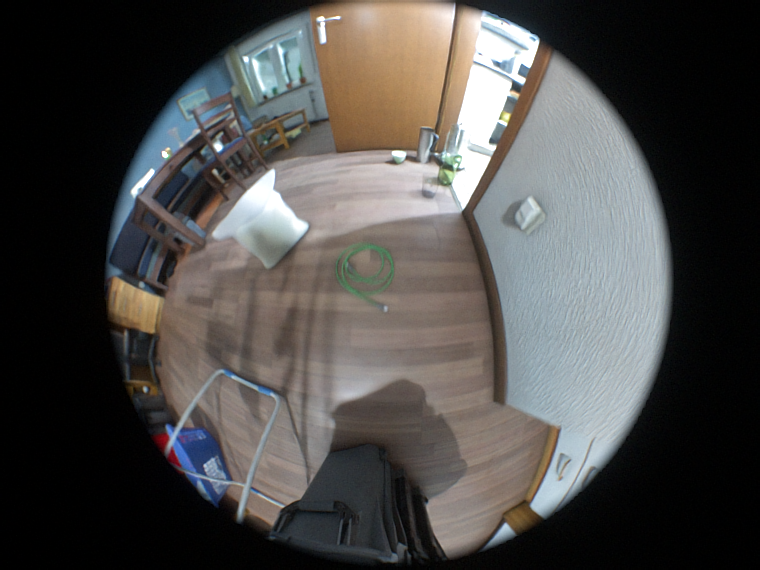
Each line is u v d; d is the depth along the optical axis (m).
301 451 0.269
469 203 0.576
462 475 0.226
